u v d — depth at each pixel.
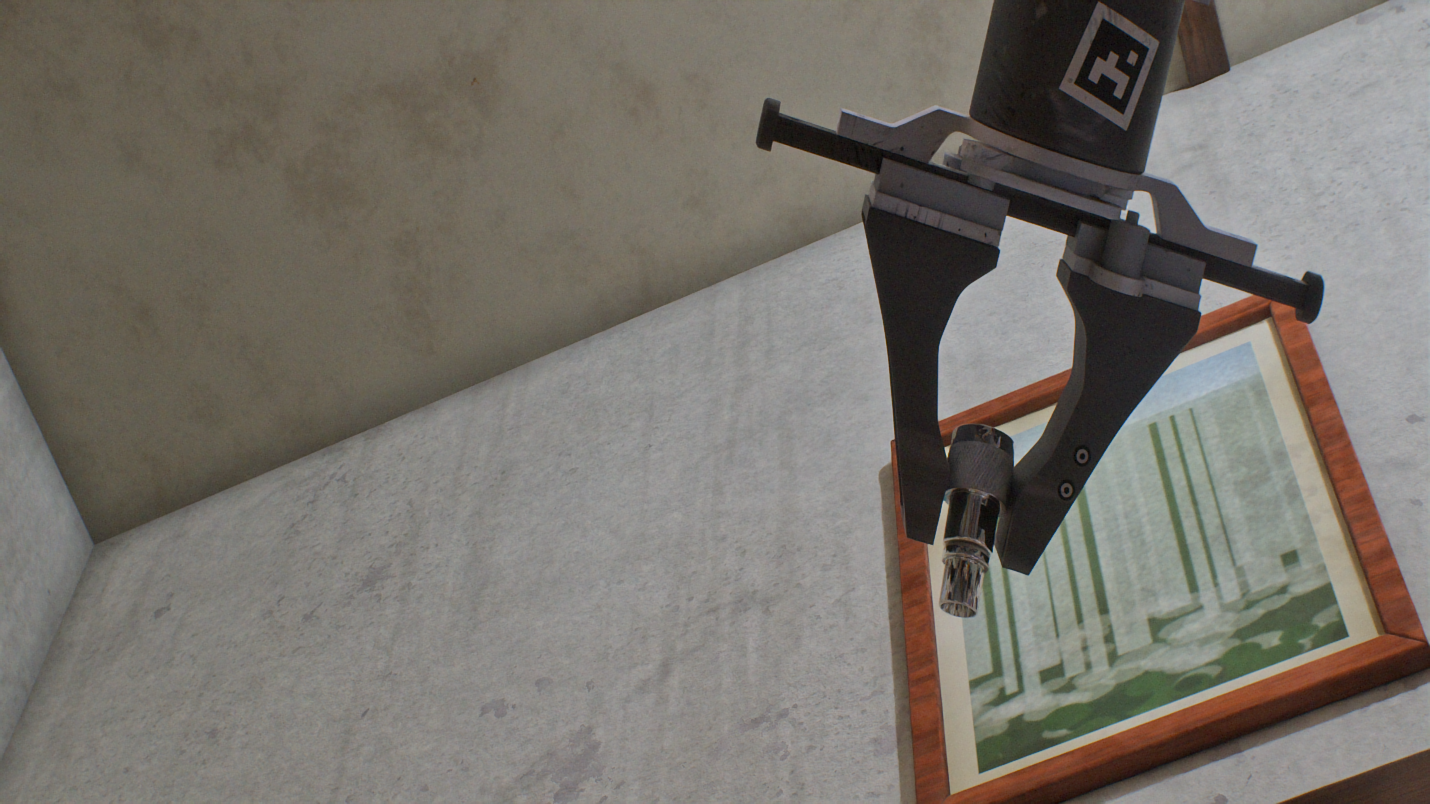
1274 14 2.172
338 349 2.320
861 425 1.956
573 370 2.266
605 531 1.994
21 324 2.316
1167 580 1.606
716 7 2.178
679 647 1.806
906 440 0.703
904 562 1.736
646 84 2.208
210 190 2.257
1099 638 1.587
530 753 1.776
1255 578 1.568
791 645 1.745
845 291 2.159
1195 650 1.535
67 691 2.176
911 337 0.698
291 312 2.306
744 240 2.268
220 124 2.231
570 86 2.211
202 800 1.921
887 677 1.664
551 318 2.303
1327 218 1.907
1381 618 1.470
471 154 2.239
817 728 1.651
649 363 2.210
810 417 2.002
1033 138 0.676
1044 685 1.571
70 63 2.210
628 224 2.263
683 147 2.232
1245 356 1.783
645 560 1.929
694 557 1.901
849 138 0.697
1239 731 1.459
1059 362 1.904
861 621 1.732
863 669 1.683
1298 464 1.648
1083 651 1.583
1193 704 1.494
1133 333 0.698
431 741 1.847
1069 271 0.698
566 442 2.153
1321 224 1.903
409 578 2.073
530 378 2.291
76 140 2.240
